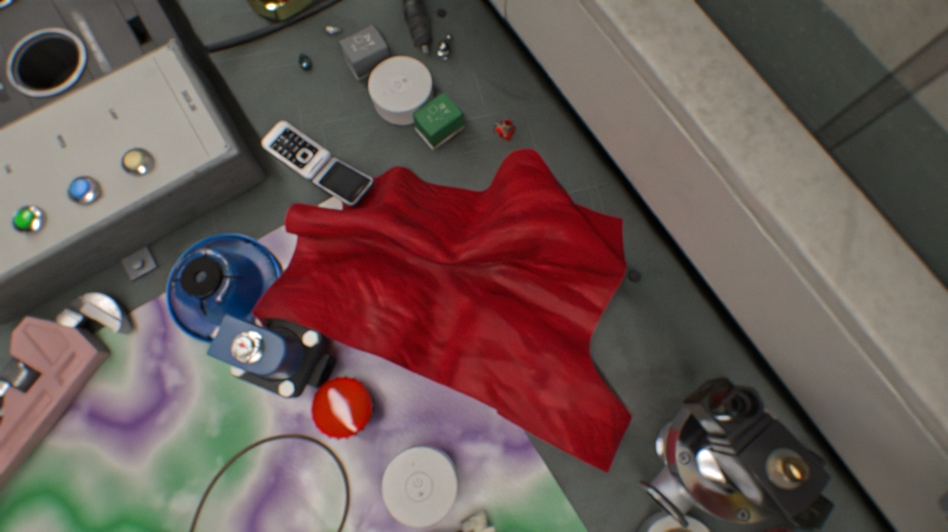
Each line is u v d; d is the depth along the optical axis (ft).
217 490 1.366
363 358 1.446
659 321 1.473
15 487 1.370
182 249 1.528
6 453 1.331
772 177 0.870
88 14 1.543
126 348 1.455
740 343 1.458
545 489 1.365
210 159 1.387
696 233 1.073
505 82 1.655
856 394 0.906
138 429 1.403
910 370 0.794
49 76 1.611
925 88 0.702
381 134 1.614
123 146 1.397
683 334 1.464
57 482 1.373
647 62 0.927
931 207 0.785
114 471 1.378
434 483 1.291
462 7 1.722
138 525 1.347
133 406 1.418
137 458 1.386
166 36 1.525
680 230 1.122
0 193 1.366
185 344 1.457
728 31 0.937
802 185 0.866
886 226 0.849
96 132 1.407
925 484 0.876
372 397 1.412
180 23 1.711
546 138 1.609
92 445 1.394
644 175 1.129
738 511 1.068
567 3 1.029
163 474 1.376
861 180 0.865
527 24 1.221
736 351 1.452
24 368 1.351
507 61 1.673
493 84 1.654
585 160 1.591
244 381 1.433
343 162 1.563
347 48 1.547
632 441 1.397
